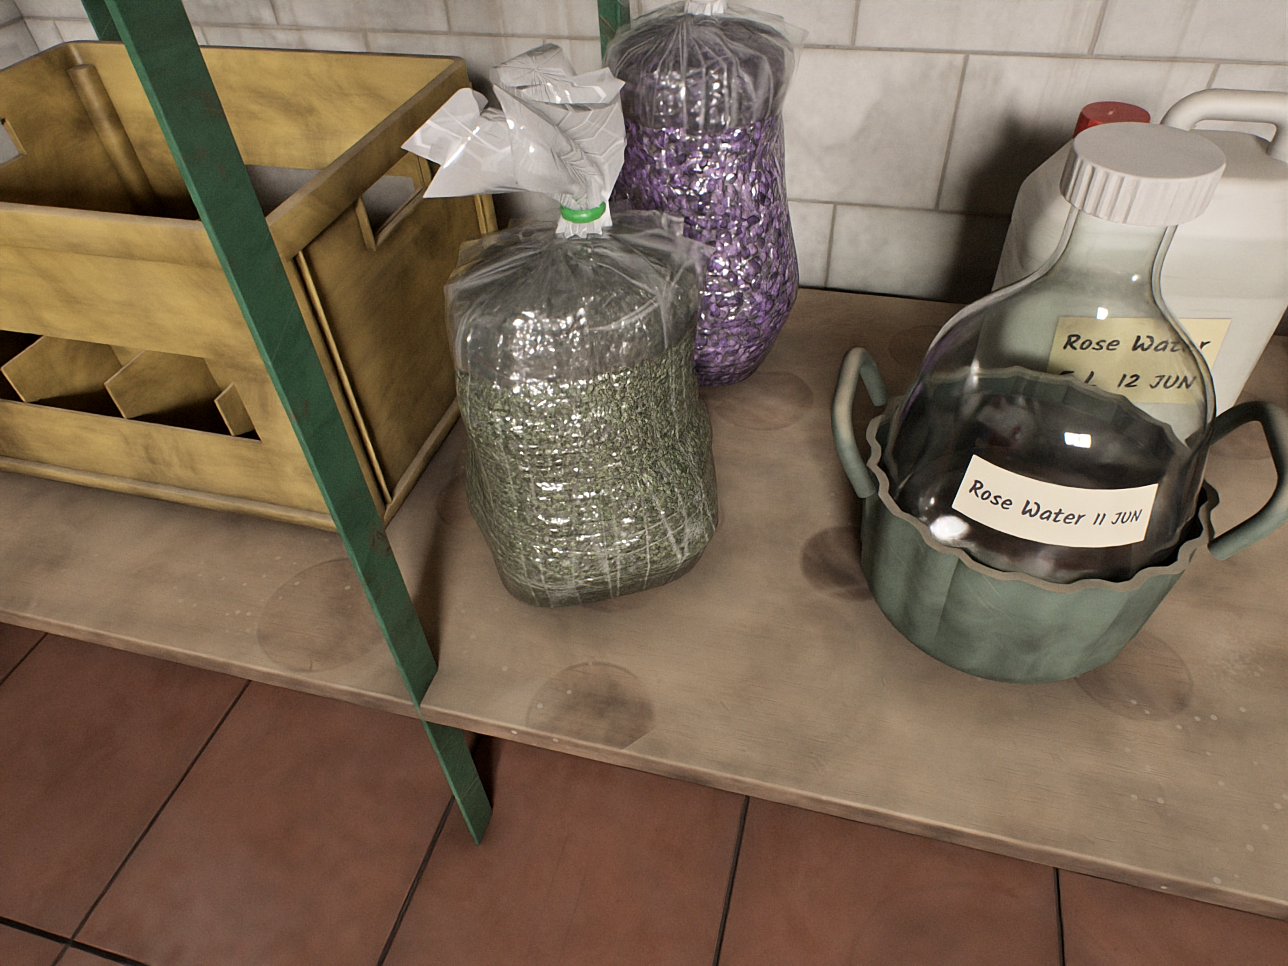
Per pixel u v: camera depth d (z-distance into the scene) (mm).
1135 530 443
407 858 714
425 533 680
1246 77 713
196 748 797
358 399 616
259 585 649
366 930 674
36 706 839
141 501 722
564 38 840
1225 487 675
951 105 787
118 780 777
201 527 697
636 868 699
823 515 673
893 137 820
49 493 735
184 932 680
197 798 761
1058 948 645
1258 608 591
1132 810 494
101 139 812
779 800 523
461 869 705
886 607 560
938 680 562
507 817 735
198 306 545
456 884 697
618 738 542
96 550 684
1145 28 708
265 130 777
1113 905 662
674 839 715
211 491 689
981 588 475
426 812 742
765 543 655
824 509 678
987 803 501
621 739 542
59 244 530
